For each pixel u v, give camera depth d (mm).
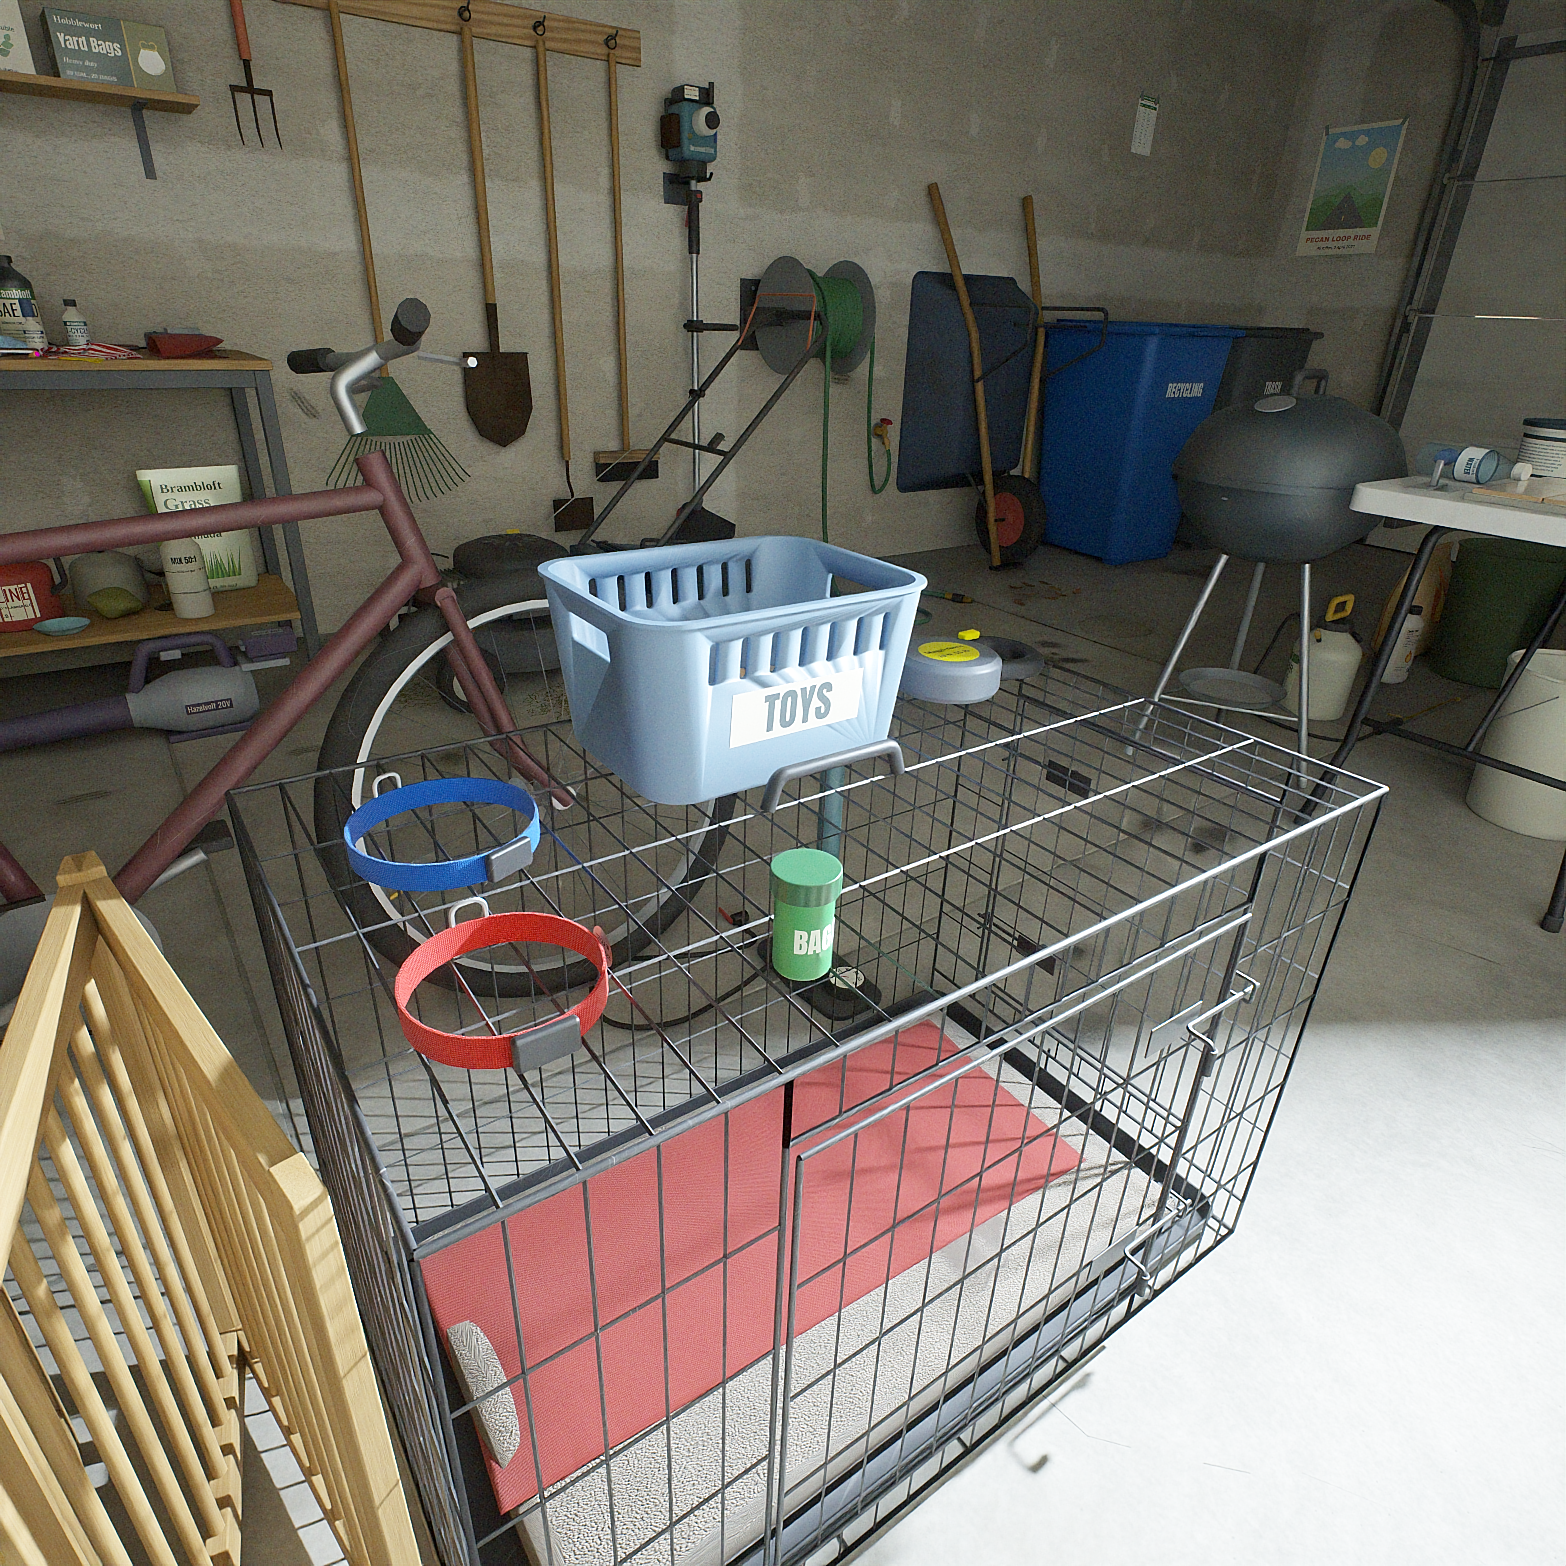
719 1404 929
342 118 2662
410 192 2819
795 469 3958
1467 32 4056
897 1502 905
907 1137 1234
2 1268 481
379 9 2603
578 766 2314
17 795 2089
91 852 750
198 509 1099
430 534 3221
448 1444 496
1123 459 4171
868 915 1784
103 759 2261
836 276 3516
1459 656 3069
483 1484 899
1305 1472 941
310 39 2559
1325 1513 909
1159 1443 961
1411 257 4587
